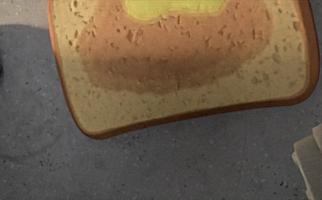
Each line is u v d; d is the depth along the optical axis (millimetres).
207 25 250
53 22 274
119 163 288
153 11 257
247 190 269
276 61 243
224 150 269
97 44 269
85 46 271
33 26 291
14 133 306
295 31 238
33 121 301
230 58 249
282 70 243
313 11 245
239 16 245
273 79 245
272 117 259
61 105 293
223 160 270
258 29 243
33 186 308
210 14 249
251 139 264
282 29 240
